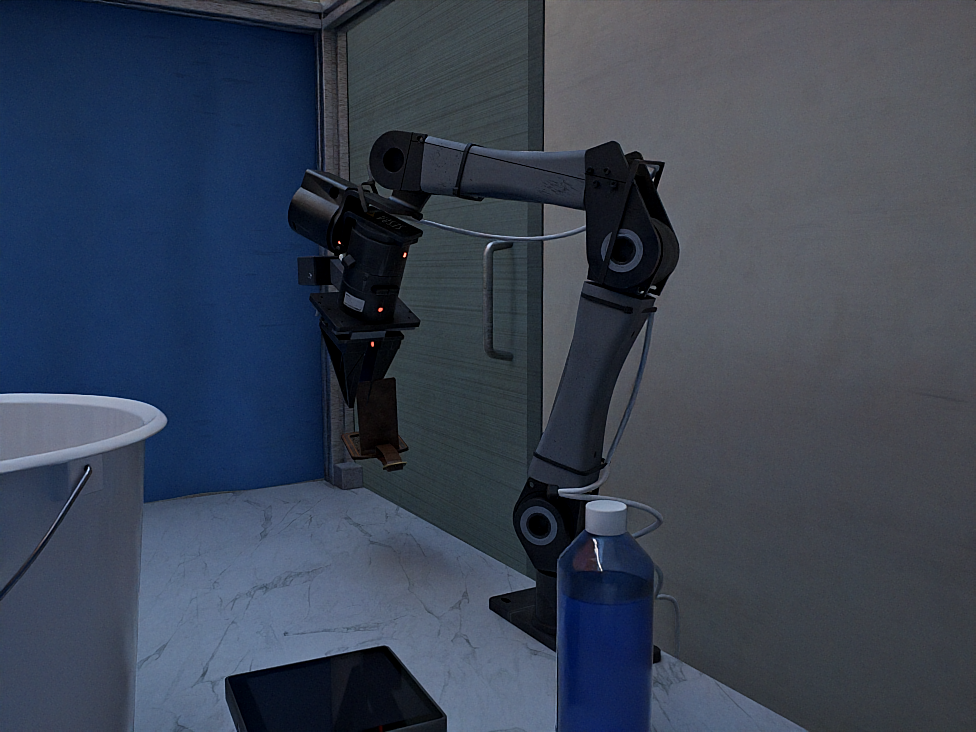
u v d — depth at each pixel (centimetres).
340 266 94.4
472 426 182.1
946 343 88.4
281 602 91.2
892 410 94.2
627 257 74.3
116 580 47.4
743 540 114.8
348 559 104.8
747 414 112.9
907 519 93.4
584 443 78.1
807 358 103.9
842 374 99.7
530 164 77.3
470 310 180.1
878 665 97.6
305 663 65.3
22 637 41.7
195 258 132.3
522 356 162.8
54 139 120.2
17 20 116.5
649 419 130.4
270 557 105.6
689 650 125.3
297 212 88.9
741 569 115.4
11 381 119.9
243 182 134.2
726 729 65.7
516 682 73.3
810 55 101.1
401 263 87.9
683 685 72.7
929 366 90.2
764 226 108.7
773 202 107.2
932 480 90.6
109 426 57.9
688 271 121.2
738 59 110.9
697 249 119.4
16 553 40.9
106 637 46.9
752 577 113.7
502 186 78.8
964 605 88.2
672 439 126.1
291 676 63.2
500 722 66.8
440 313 192.6
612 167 73.1
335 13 128.5
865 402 97.2
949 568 89.5
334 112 136.6
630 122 130.5
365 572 100.2
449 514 194.2
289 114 136.6
